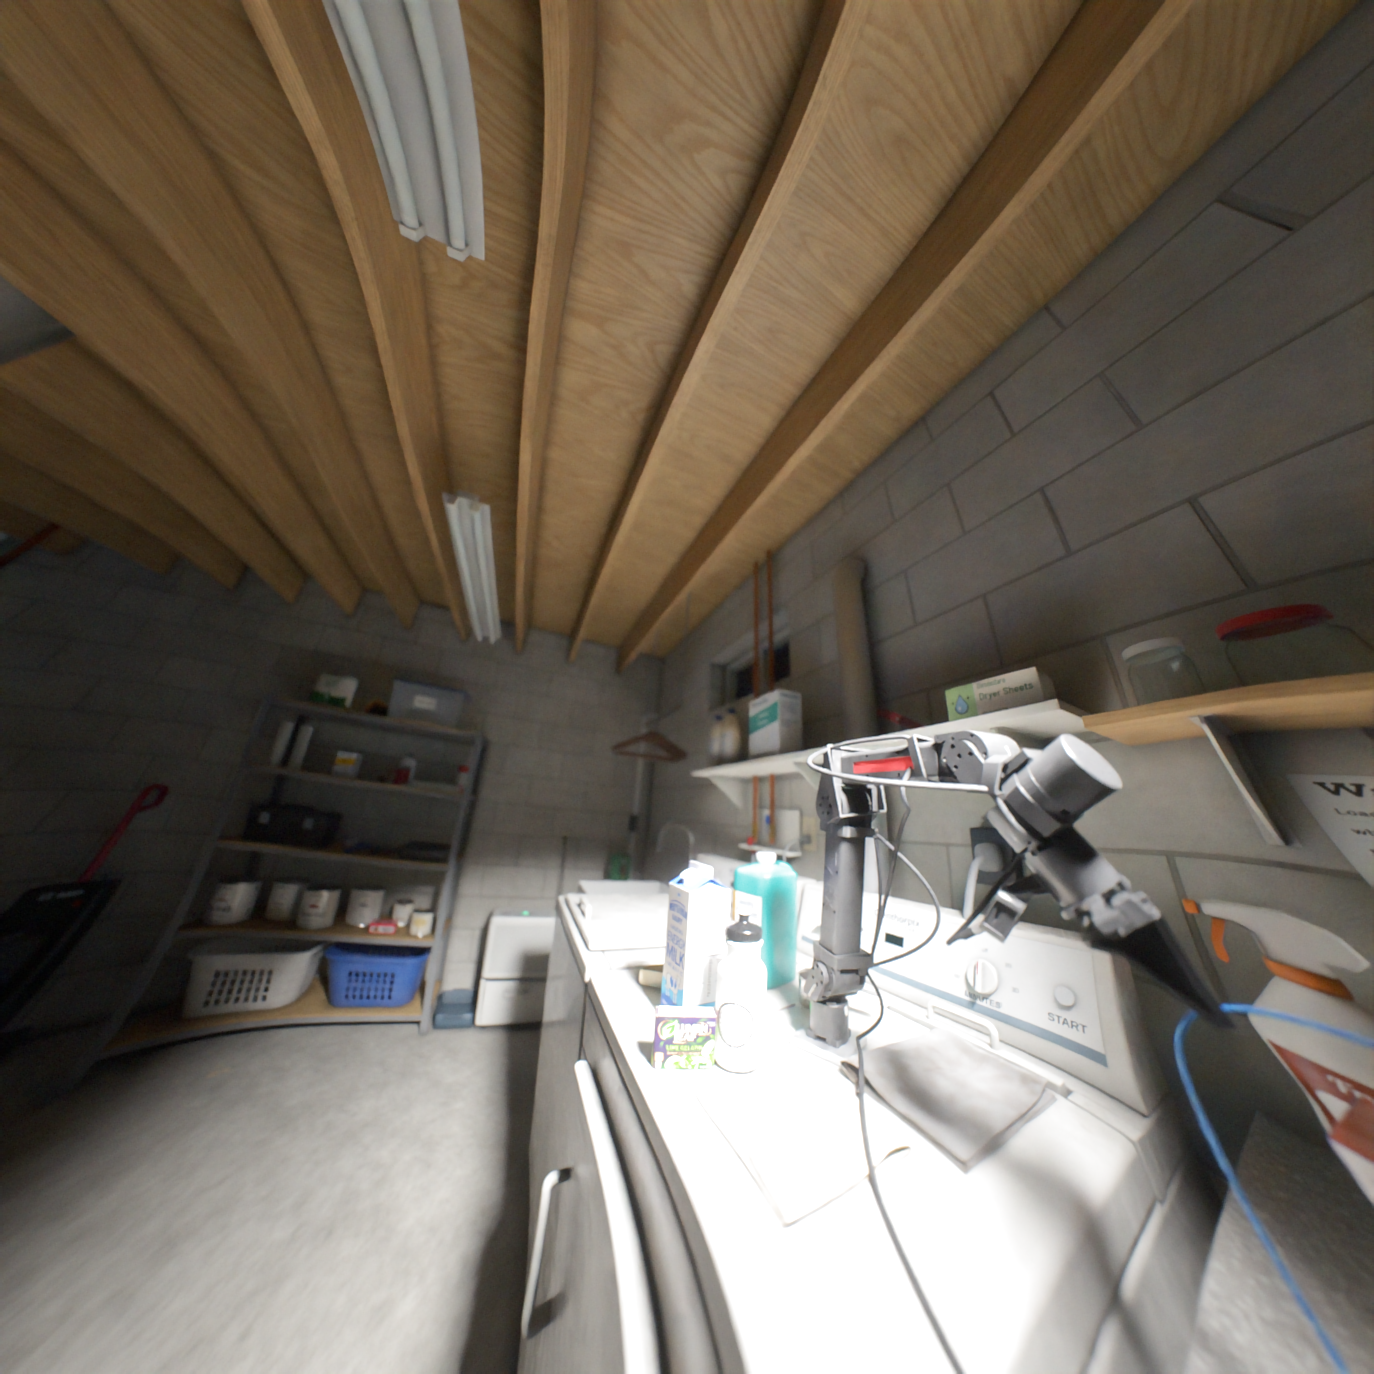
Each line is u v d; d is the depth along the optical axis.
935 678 0.958
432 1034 1.576
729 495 1.534
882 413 1.154
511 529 1.833
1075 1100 0.369
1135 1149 0.326
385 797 2.144
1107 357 0.658
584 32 0.477
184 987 1.488
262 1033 1.361
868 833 0.555
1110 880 0.258
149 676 1.742
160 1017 1.288
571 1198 0.454
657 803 2.712
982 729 0.647
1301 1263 0.278
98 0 0.574
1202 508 0.512
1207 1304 0.244
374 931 1.658
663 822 2.528
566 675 2.899
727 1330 0.206
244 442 1.179
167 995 1.463
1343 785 0.379
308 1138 0.993
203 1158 0.946
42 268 0.741
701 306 0.912
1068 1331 0.229
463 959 2.055
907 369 1.009
